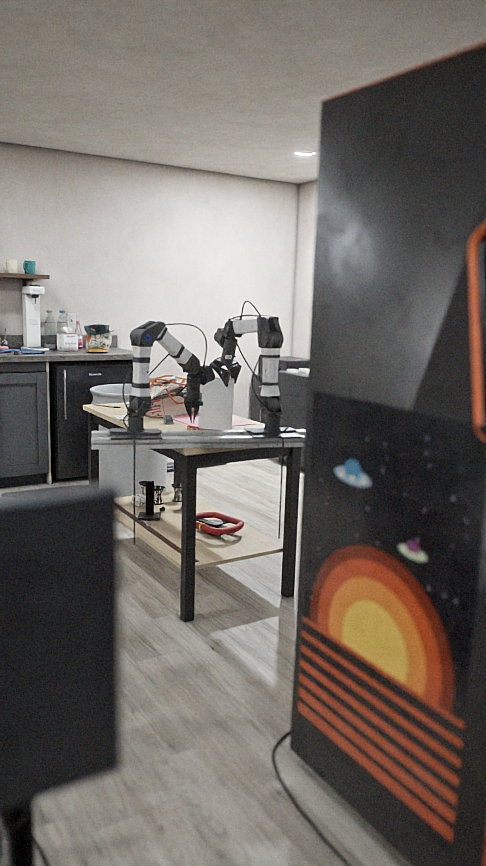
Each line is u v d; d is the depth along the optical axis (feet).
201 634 9.010
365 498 5.378
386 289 5.019
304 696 6.287
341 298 5.450
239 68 10.236
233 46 9.351
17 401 15.054
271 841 5.601
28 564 2.399
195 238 18.733
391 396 5.055
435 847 5.009
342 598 5.713
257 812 5.913
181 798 6.051
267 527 13.325
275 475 17.295
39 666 2.488
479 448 4.412
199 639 8.876
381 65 9.920
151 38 9.152
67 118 13.464
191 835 5.638
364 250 5.186
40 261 16.680
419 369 4.802
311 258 19.920
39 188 16.373
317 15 8.253
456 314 4.492
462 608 4.628
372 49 9.305
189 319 19.065
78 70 10.553
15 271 15.914
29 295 16.220
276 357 9.122
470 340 4.412
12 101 12.382
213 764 6.505
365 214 5.148
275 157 16.545
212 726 7.081
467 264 4.388
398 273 4.905
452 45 9.075
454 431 4.575
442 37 8.814
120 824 5.732
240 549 10.095
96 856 5.398
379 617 5.341
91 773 2.682
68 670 2.552
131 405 8.895
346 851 5.522
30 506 2.367
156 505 12.096
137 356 8.725
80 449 15.982
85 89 11.521
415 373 4.837
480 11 8.002
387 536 5.198
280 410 9.293
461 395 4.506
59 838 5.565
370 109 5.024
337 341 5.530
